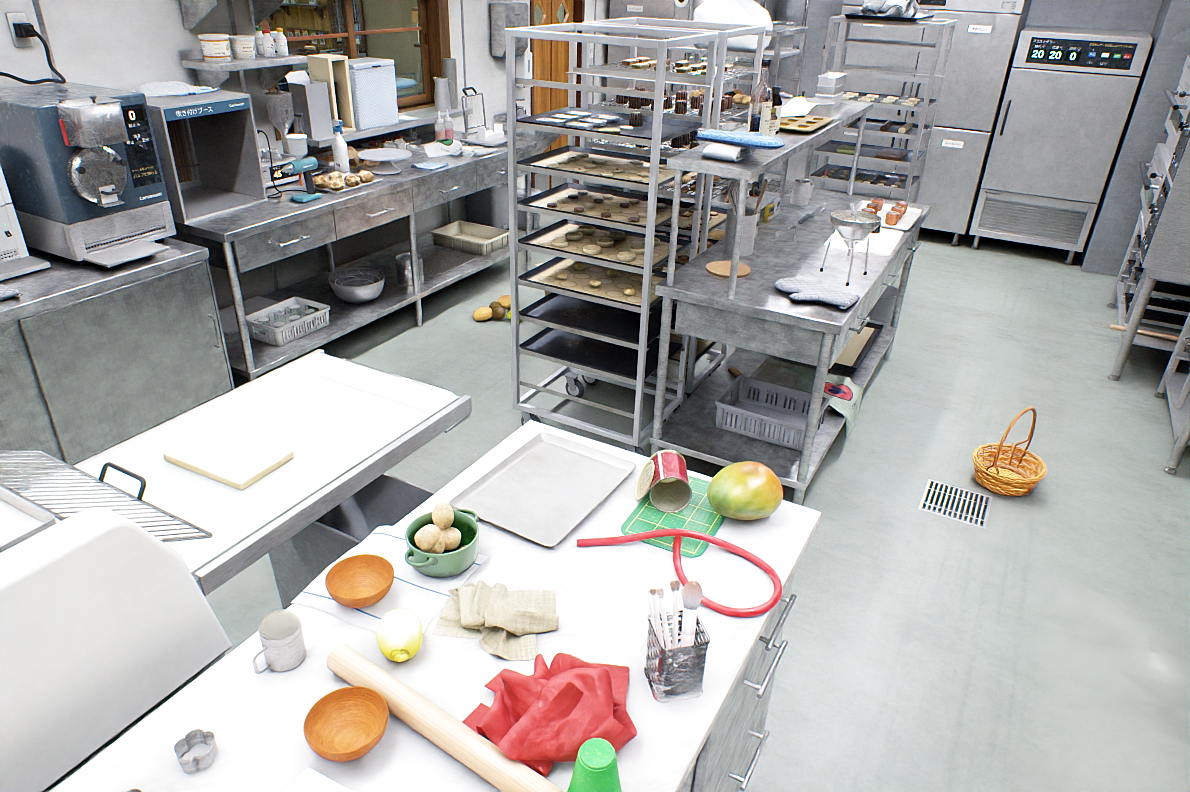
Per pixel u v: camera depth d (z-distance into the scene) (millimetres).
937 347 4603
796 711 2329
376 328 4617
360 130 4537
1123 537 3094
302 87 4194
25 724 1163
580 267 3463
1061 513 3220
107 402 3125
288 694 1280
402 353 4338
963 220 6137
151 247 3177
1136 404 4058
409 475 3327
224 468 1741
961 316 5026
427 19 5211
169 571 1315
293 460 1812
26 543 1154
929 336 4738
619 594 1503
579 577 1541
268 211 3630
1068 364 4452
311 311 4083
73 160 2913
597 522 1693
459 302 4998
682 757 1198
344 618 1426
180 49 3737
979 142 5874
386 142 4883
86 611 1202
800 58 4346
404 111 5130
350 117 4473
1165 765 2204
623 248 3260
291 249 3680
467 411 2109
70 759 1243
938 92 4917
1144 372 4389
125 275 3042
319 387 2118
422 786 1145
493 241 5217
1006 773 2168
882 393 4086
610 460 1891
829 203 4026
